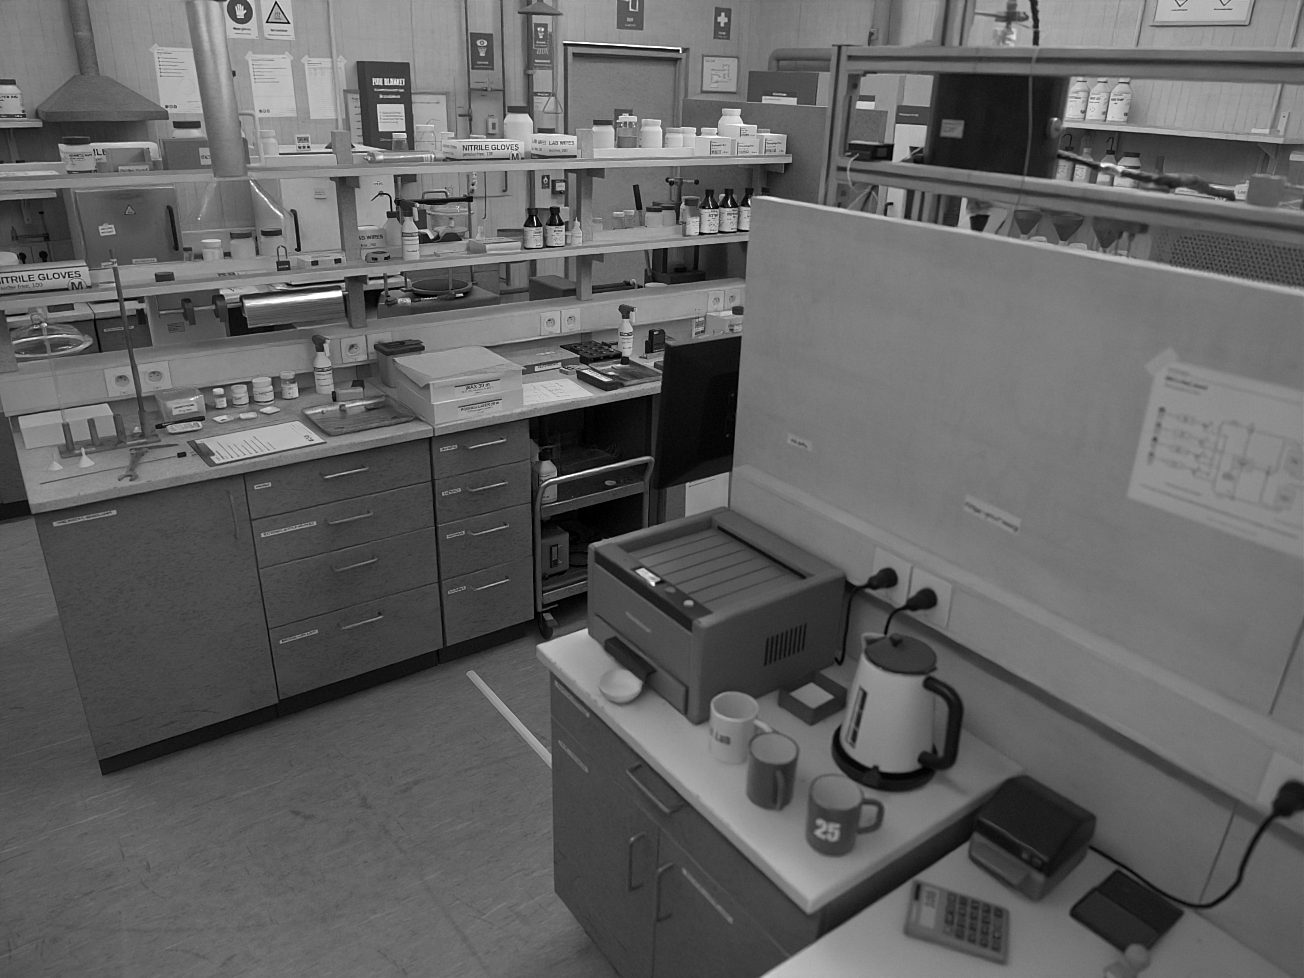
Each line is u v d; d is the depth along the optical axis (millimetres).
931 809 1520
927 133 1842
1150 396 1309
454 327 3307
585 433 3790
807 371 1856
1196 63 1363
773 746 1547
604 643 1847
